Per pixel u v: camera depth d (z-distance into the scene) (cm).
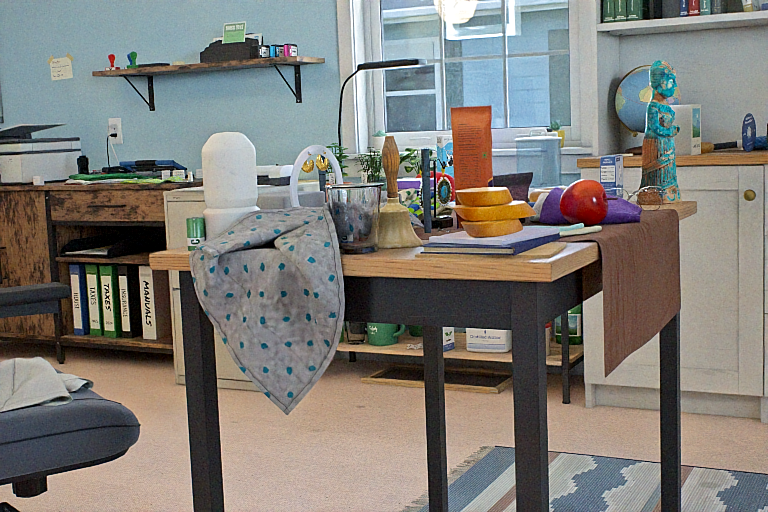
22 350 471.2
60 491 280.3
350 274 142.1
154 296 421.9
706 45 349.8
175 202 384.4
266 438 321.2
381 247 150.8
